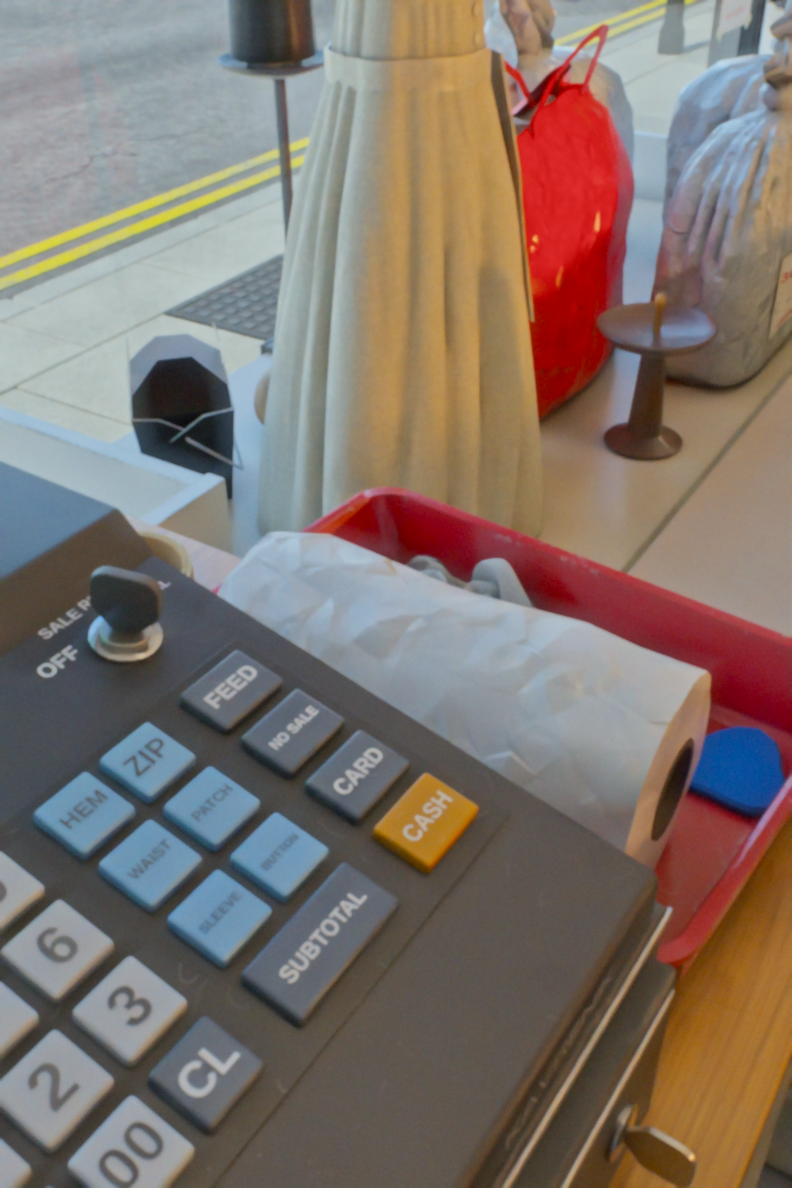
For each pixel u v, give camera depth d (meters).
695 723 0.444
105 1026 0.265
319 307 0.890
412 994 0.287
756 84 1.401
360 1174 0.254
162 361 1.023
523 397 0.987
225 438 1.058
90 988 0.275
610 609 0.566
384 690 0.449
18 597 0.357
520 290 0.915
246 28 1.081
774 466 1.083
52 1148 0.245
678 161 1.479
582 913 0.313
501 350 0.919
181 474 0.955
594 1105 0.301
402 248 0.848
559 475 1.134
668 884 0.466
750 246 1.164
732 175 1.170
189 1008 0.275
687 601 0.541
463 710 0.429
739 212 1.159
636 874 0.325
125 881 0.293
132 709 0.340
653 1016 0.324
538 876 0.319
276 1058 0.269
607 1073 0.308
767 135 1.198
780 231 1.194
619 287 1.306
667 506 1.084
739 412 1.237
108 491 1.008
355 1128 0.261
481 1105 0.269
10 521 0.383
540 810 0.336
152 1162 0.245
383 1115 0.264
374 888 0.303
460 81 0.823
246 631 0.371
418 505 0.619
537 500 1.024
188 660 0.358
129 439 1.207
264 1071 0.267
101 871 0.296
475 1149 0.262
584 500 1.095
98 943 0.279
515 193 0.957
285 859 0.305
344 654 0.457
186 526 0.917
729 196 1.167
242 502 1.101
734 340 1.220
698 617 0.537
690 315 1.138
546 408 1.203
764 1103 0.394
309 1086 0.266
